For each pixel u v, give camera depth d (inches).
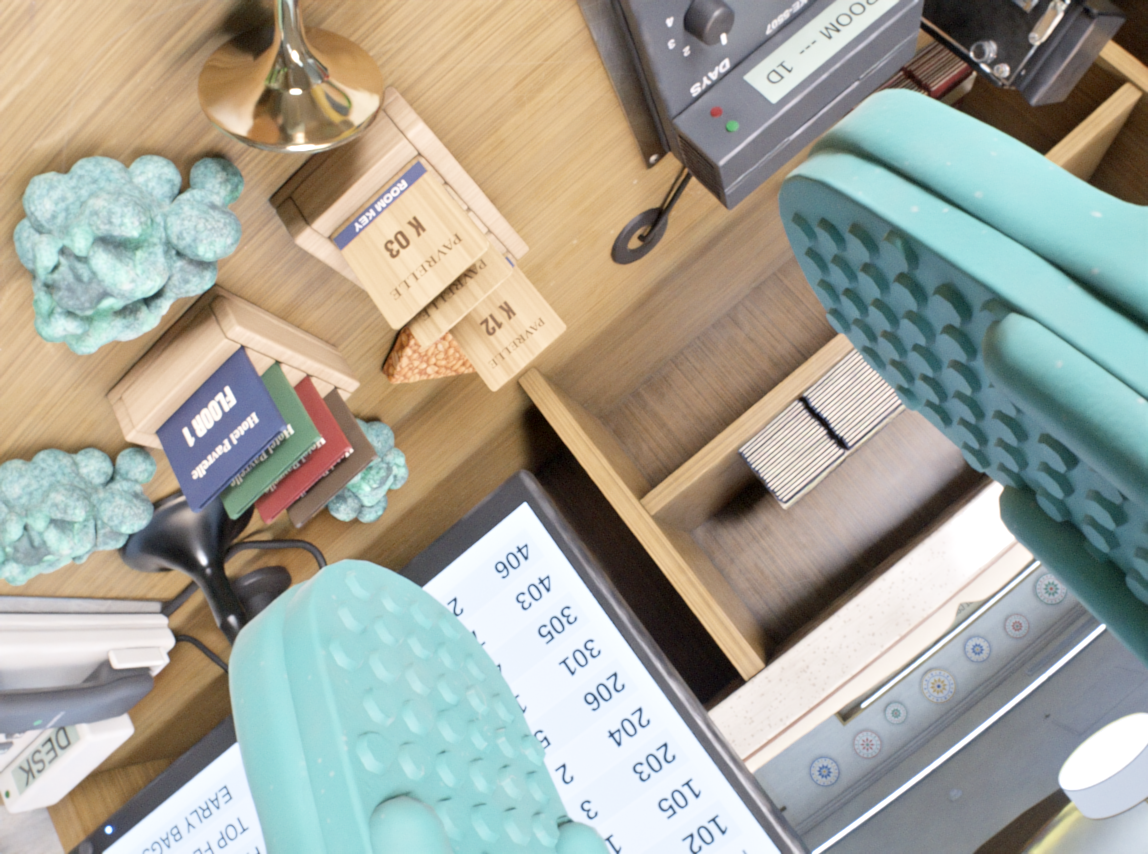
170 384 13.41
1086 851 124.34
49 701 16.80
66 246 9.64
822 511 28.60
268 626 2.15
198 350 13.35
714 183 17.09
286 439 14.13
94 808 27.12
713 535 29.70
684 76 15.57
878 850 202.98
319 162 12.71
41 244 9.12
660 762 17.20
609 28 14.51
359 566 2.55
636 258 22.76
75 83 9.23
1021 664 259.63
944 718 265.77
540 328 15.87
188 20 9.58
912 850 185.65
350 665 2.06
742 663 20.59
